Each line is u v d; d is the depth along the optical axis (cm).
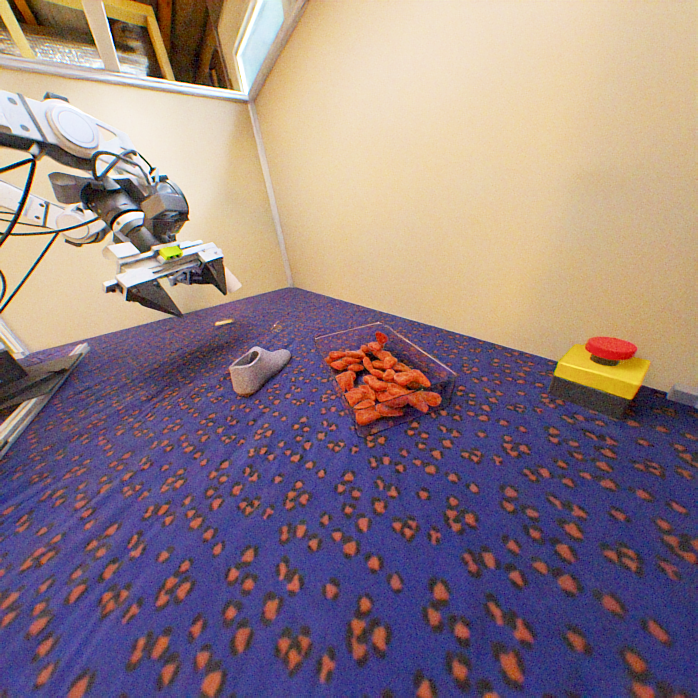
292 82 66.1
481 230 40.4
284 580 18.1
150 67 134.8
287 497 23.8
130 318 87.4
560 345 37.0
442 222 45.4
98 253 77.4
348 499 22.8
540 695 12.6
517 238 36.6
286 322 71.2
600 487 21.1
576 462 23.3
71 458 32.3
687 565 16.1
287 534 20.8
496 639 14.4
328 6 48.9
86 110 67.2
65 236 44.2
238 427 33.6
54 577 20.1
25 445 35.8
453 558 18.0
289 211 94.4
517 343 42.0
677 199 24.4
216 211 92.2
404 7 38.0
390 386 33.5
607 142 26.7
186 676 14.6
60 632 17.1
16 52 110.3
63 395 48.2
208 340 65.9
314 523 21.3
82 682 14.9
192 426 35.0
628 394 25.3
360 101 50.6
